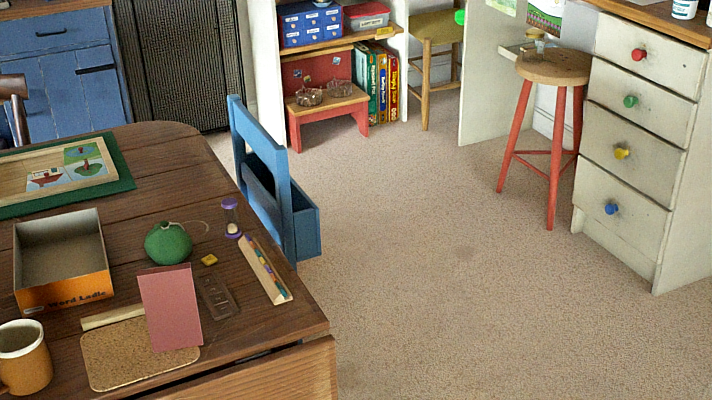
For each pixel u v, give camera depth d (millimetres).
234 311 1343
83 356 1260
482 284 2590
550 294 2536
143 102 3394
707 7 2208
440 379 2215
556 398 2141
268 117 3554
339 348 2337
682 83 2162
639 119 2351
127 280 1440
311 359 1317
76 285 1360
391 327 2414
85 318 1322
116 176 1754
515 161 3324
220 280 1420
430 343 2346
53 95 2925
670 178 2293
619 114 2428
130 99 3346
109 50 2938
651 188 2377
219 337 1297
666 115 2247
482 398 2148
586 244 2777
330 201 3075
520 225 2893
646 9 2246
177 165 1827
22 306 1340
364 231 2883
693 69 2115
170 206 1666
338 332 2399
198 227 1591
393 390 2182
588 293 2536
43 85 2892
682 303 2481
